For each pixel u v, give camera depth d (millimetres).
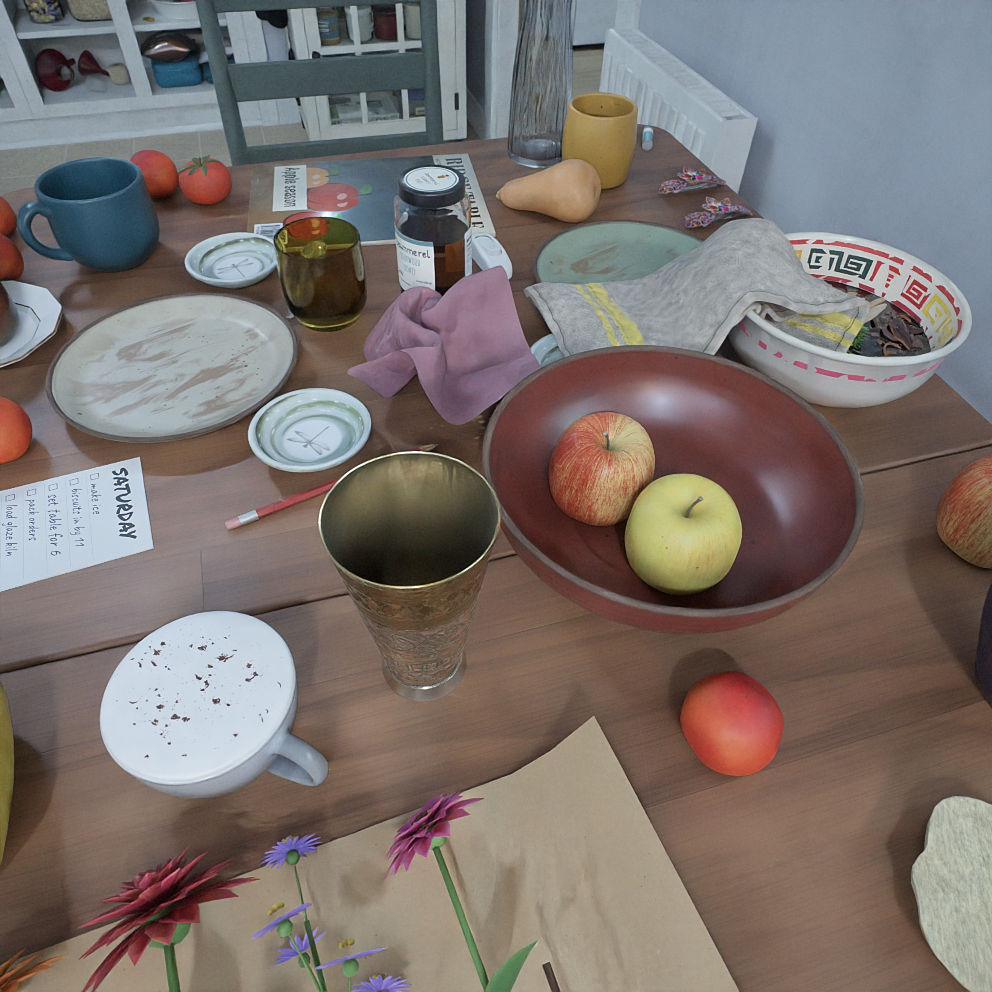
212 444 612
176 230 842
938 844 393
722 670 482
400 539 439
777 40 1197
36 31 2479
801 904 391
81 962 365
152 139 2761
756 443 582
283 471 593
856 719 461
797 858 406
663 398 609
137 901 336
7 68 2508
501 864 399
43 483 577
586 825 400
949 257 973
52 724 448
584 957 371
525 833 410
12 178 2529
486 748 444
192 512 562
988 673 453
